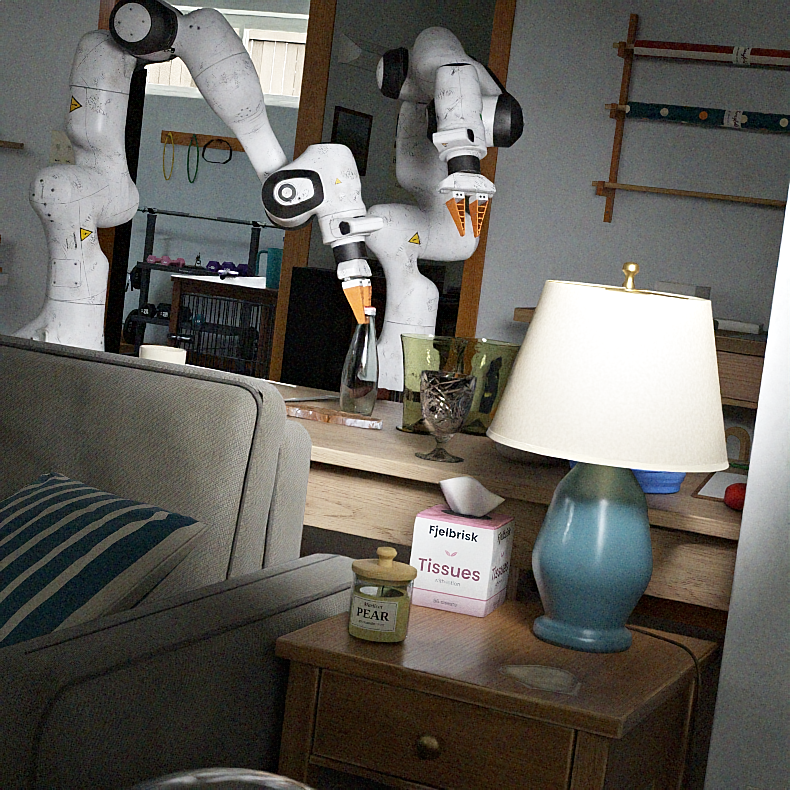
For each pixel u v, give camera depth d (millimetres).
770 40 4918
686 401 2077
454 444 2849
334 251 3047
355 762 2044
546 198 5223
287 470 2480
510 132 3173
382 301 7399
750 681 2158
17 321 6061
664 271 5084
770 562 2139
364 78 7752
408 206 3557
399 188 8276
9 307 6071
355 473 2660
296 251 7513
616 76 5111
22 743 1731
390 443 2770
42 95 5963
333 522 2681
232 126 3088
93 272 3097
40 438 2528
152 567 2173
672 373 2070
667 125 5056
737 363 4396
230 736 2065
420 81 3374
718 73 4985
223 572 2411
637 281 5120
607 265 5155
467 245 3580
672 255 5071
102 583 2141
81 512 2249
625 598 2161
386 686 2021
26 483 2533
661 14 5045
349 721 2044
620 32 5099
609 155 5134
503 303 5300
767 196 4946
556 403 2079
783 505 2129
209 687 2008
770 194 4942
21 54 5990
